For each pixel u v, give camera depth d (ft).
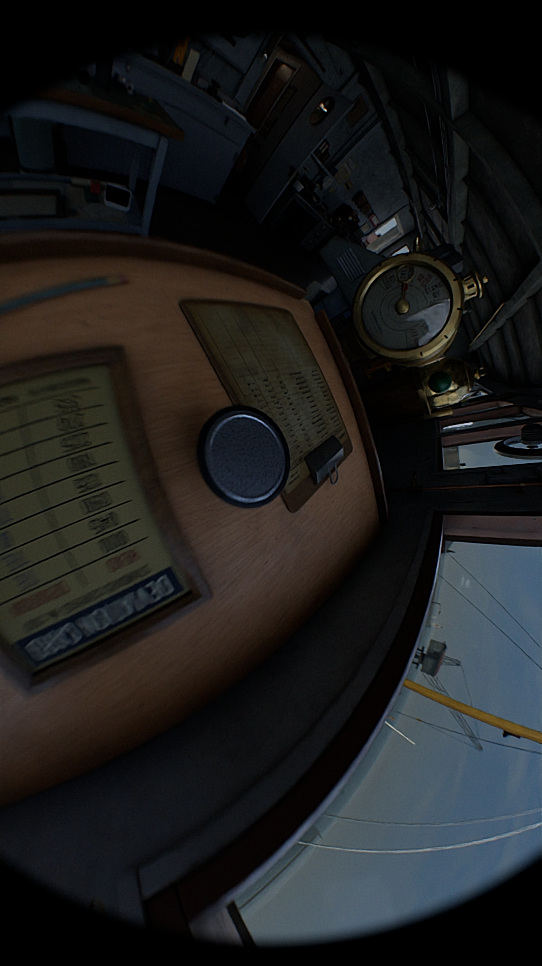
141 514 0.431
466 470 1.767
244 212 4.276
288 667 0.612
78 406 0.330
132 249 0.319
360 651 0.587
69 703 0.219
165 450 0.488
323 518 0.924
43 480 0.282
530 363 2.866
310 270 7.144
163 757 0.268
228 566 0.592
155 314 0.442
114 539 0.383
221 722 0.409
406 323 1.162
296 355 0.850
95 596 0.335
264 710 0.443
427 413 4.517
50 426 0.289
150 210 1.226
